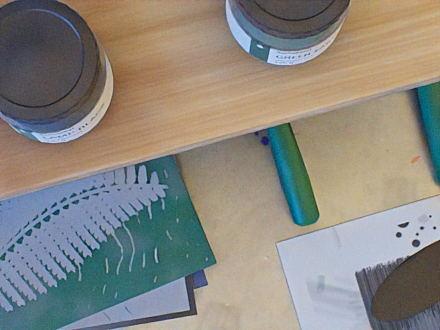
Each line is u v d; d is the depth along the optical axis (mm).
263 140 1076
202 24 710
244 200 1070
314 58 708
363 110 1080
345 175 1073
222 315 1060
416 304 1055
